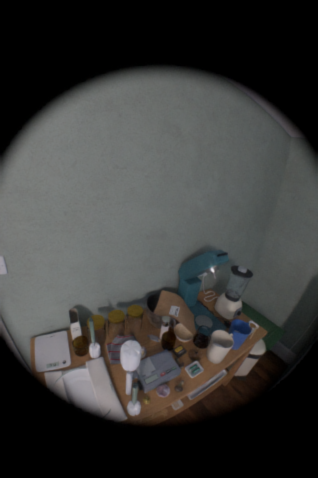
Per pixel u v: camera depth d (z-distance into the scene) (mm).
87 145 600
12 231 571
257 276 1816
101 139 616
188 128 787
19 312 693
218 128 877
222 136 914
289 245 1495
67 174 605
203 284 1343
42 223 623
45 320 782
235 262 1567
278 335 1451
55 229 659
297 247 1431
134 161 721
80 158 606
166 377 653
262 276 1763
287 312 1529
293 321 1471
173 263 1114
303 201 1344
